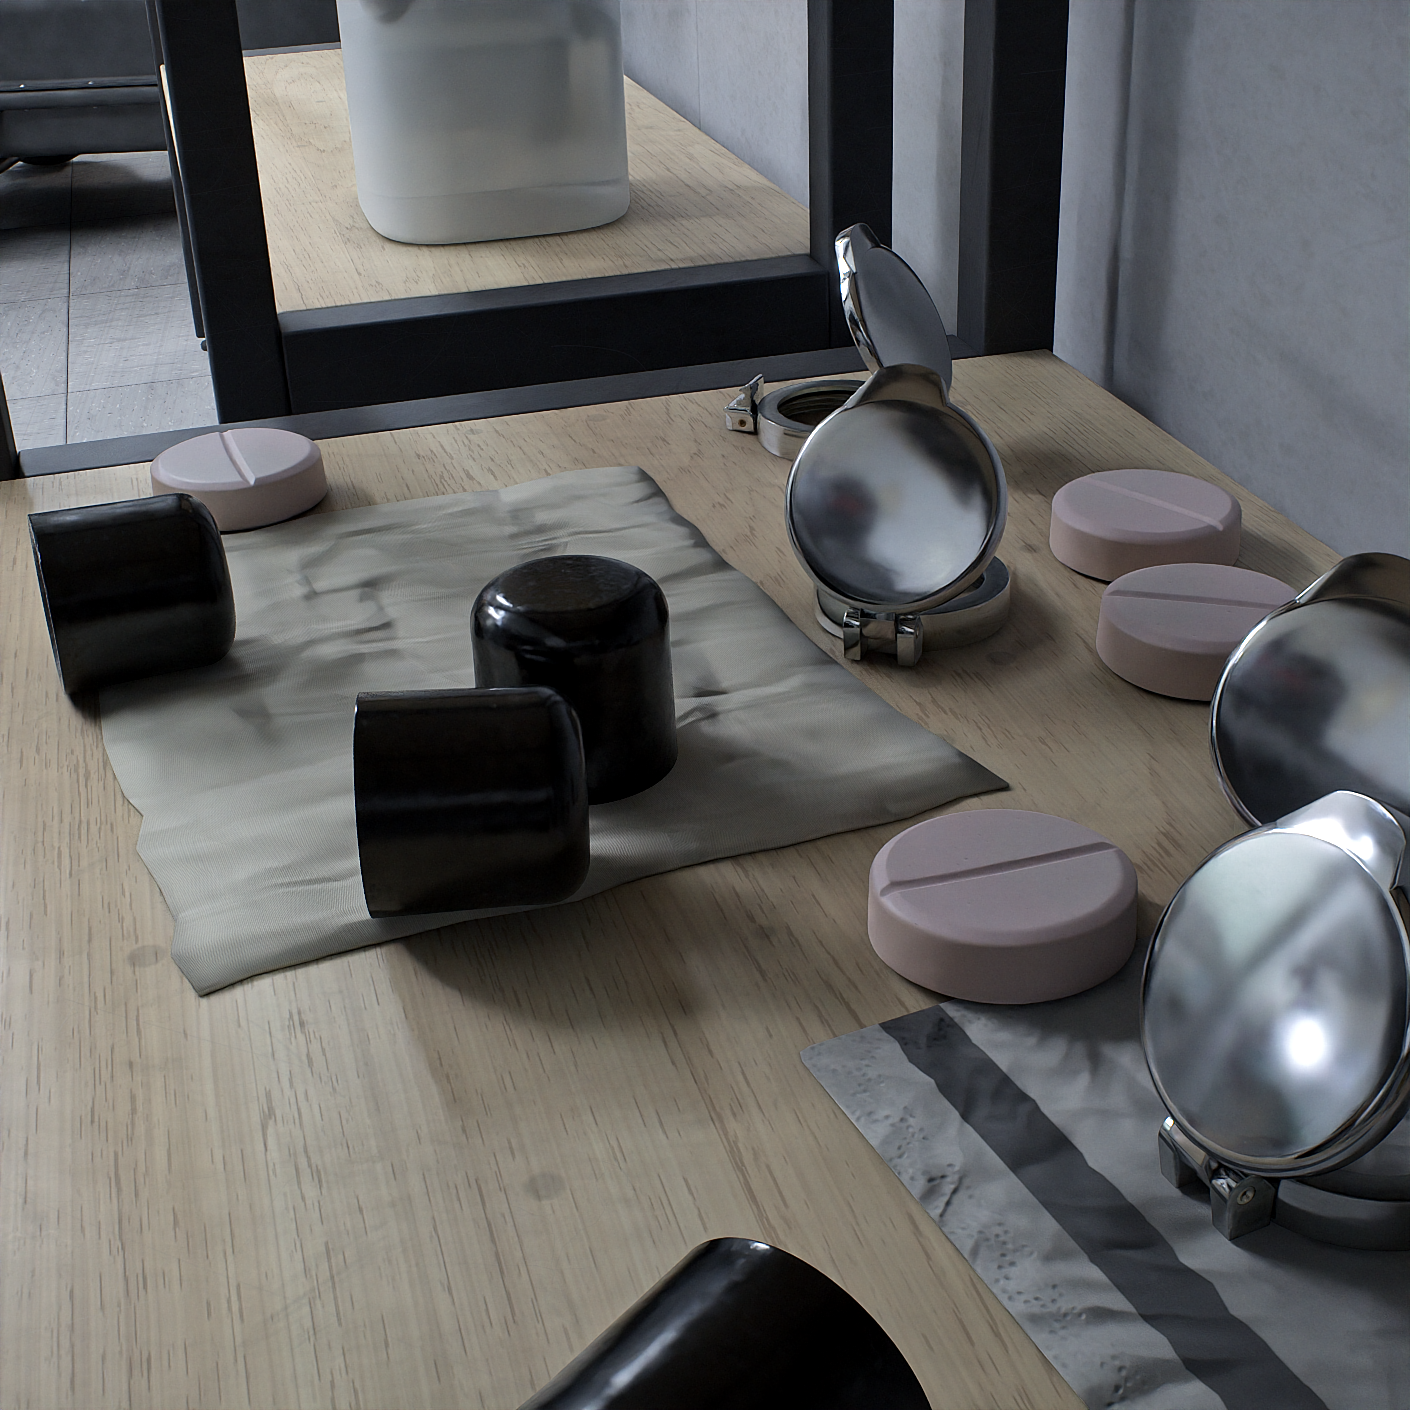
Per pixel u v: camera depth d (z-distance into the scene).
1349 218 0.708
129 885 0.525
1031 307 0.885
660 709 0.553
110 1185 0.421
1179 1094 0.394
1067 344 0.954
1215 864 0.401
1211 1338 0.372
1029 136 0.848
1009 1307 0.381
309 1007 0.475
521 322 0.984
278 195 1.203
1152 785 0.553
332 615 0.666
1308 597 0.481
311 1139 0.432
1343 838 0.377
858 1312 0.309
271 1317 0.385
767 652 0.630
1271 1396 0.359
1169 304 0.849
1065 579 0.675
